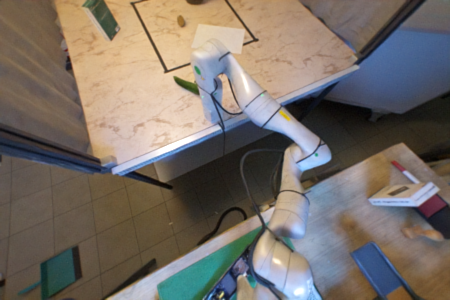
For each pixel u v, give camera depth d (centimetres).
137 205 144.2
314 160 42.5
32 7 78.4
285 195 36.1
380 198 58.6
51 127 54.0
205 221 139.2
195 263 55.1
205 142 143.1
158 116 73.3
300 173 46.7
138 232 136.2
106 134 69.7
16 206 144.6
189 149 140.4
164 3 104.5
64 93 71.6
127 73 82.8
